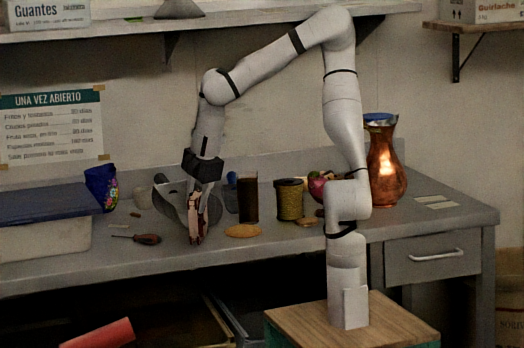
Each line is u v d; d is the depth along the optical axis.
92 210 2.453
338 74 2.287
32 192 2.647
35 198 2.583
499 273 3.286
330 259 2.196
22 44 2.820
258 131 3.078
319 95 3.113
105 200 2.808
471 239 2.681
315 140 3.140
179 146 3.014
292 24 3.040
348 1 3.067
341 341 2.147
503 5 2.967
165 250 2.472
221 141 2.409
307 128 3.124
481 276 2.719
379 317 2.268
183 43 2.954
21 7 2.594
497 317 3.021
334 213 2.152
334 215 2.153
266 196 2.928
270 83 3.058
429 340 2.161
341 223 2.244
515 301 2.995
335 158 3.148
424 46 3.184
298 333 2.201
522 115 3.339
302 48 2.289
